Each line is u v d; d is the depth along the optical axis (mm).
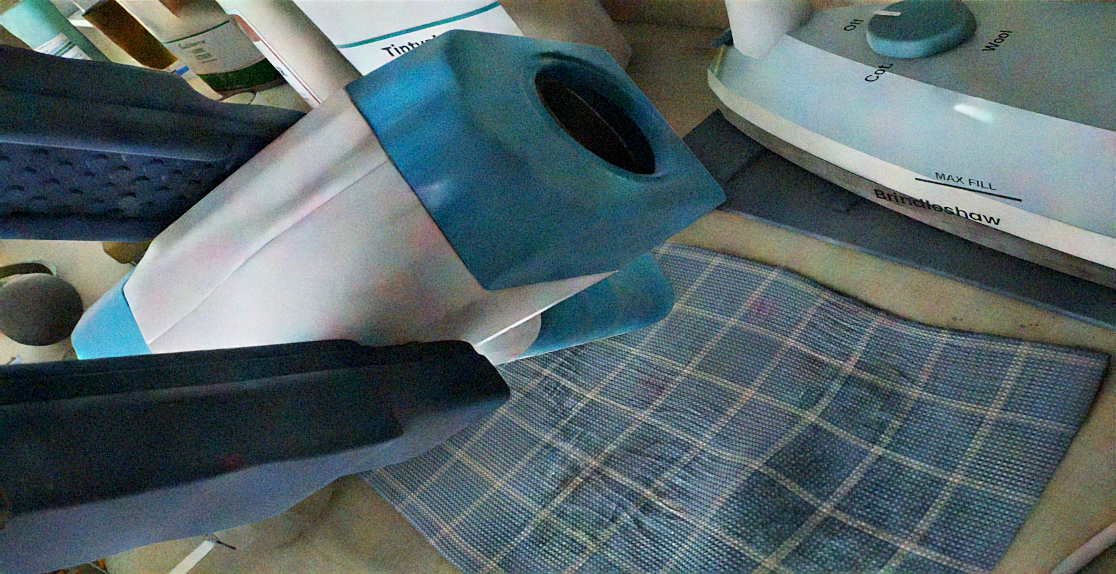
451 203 95
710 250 375
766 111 376
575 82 130
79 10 1352
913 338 295
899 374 288
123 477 66
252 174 110
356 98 102
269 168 107
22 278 589
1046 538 223
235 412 80
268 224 103
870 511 255
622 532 291
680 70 505
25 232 108
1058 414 248
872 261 332
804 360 311
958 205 299
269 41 546
